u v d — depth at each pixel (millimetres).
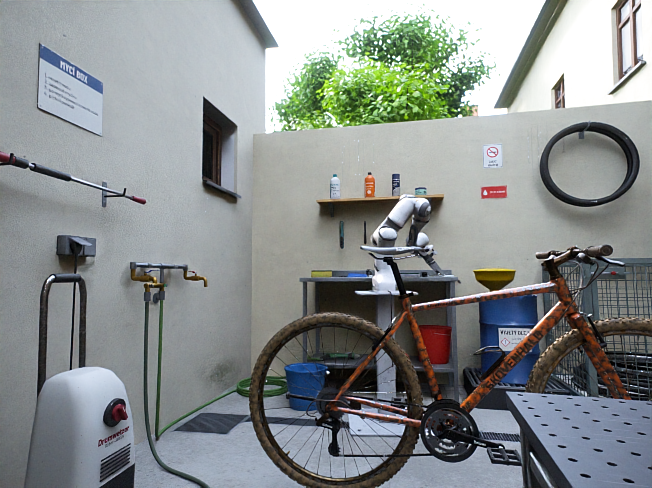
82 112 1899
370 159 3684
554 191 3242
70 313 1812
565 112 3394
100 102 2008
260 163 3892
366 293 2406
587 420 407
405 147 3630
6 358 1537
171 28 2631
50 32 1757
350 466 1933
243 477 1837
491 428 2418
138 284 2251
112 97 2095
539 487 442
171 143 2589
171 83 2610
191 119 2832
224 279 3265
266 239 3821
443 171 3549
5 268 1537
